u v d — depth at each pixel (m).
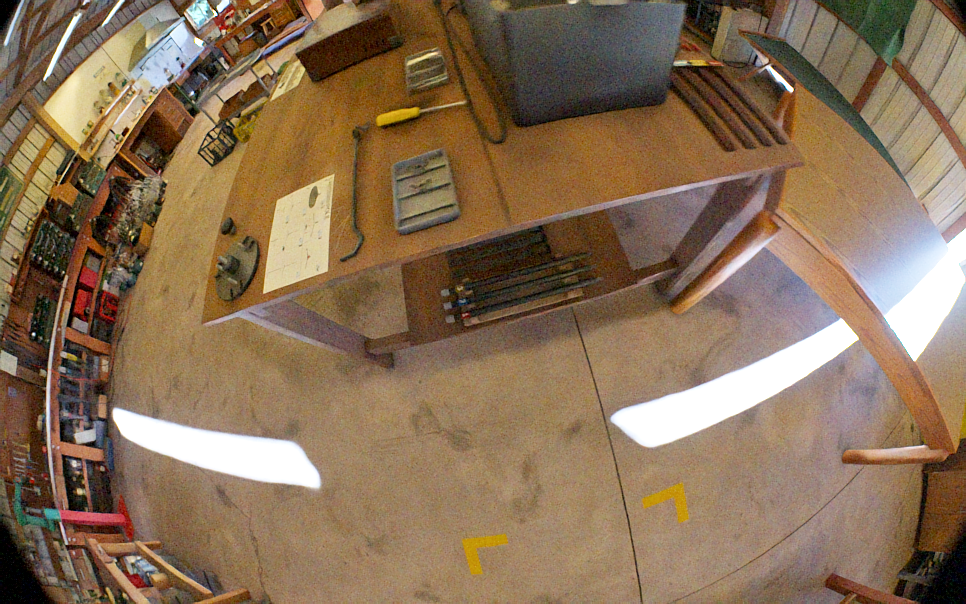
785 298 1.069
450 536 0.967
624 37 0.378
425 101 0.626
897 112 0.580
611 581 0.777
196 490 1.130
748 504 0.768
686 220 1.321
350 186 0.557
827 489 0.631
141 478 1.178
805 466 0.739
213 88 2.277
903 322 0.299
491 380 1.204
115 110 2.065
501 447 1.093
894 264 0.358
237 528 1.023
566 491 0.982
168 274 1.940
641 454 0.984
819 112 0.595
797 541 0.577
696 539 0.772
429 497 1.047
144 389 1.510
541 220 0.461
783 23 1.278
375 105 0.661
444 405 1.193
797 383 0.909
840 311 0.481
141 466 1.225
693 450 0.940
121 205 2.218
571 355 1.189
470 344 1.276
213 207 2.107
